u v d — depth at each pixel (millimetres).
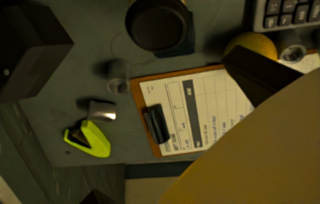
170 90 549
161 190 1960
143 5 321
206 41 485
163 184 1986
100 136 614
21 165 562
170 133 633
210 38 482
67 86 539
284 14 431
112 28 462
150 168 2057
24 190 567
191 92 555
